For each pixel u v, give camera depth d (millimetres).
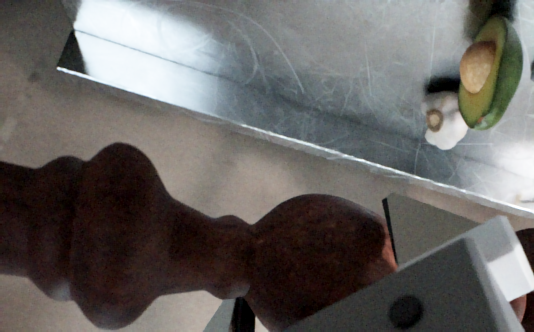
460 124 449
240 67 460
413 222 114
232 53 445
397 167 524
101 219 89
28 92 442
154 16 413
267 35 421
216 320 136
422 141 541
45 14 466
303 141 491
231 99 473
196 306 447
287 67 455
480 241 94
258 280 119
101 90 443
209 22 414
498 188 568
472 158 563
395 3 380
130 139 465
